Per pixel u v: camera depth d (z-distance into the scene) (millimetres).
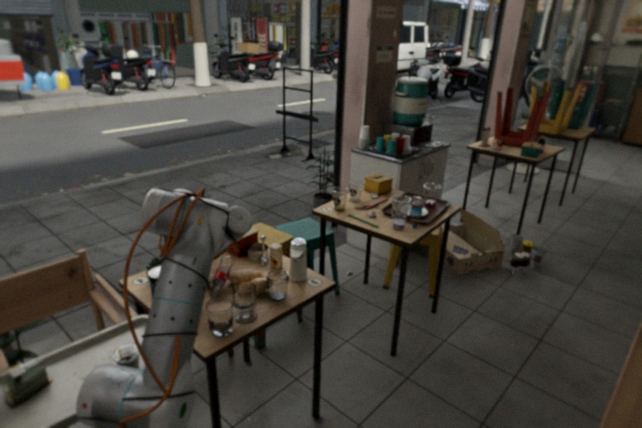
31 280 1445
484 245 3457
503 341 2523
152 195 955
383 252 3345
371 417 2013
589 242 3727
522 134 3957
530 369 2321
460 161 5880
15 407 1084
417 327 2622
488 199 4344
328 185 4885
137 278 1720
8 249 3378
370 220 2284
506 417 2031
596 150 6592
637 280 3179
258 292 1609
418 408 2067
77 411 847
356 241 3507
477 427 1977
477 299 2907
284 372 2259
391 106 3531
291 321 2646
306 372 2263
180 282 898
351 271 3142
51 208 4116
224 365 2294
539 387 2206
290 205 4325
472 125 8058
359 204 2483
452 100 11495
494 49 5280
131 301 2799
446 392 2162
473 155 3792
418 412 2045
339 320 2666
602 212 4350
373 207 2447
